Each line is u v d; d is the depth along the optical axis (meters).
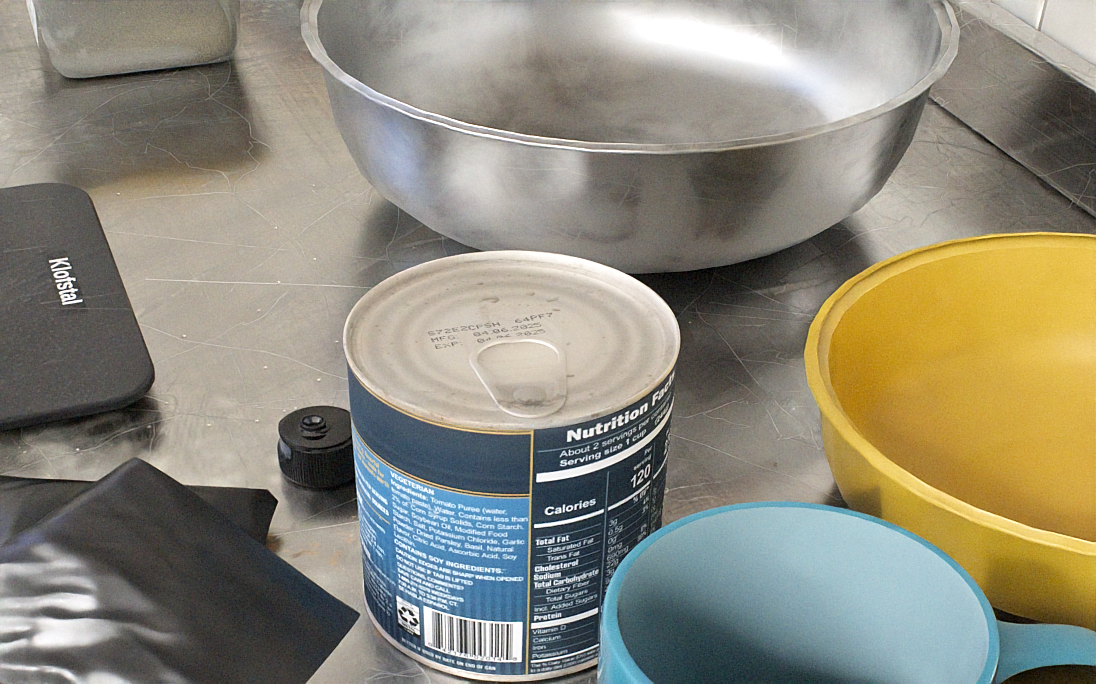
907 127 0.660
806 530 0.434
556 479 0.452
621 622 0.414
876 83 0.749
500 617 0.487
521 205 0.627
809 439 0.604
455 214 0.647
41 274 0.658
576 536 0.470
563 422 0.438
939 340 0.609
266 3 0.908
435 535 0.471
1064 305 0.610
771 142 0.599
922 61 0.705
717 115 0.789
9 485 0.556
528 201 0.624
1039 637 0.412
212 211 0.731
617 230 0.628
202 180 0.752
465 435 0.441
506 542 0.466
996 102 0.771
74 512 0.469
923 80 0.637
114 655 0.453
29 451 0.596
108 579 0.460
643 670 0.447
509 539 0.465
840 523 0.429
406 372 0.460
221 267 0.694
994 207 0.738
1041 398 0.611
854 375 0.586
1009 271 0.602
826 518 0.430
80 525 0.466
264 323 0.661
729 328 0.661
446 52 0.792
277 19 0.892
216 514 0.477
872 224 0.725
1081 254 0.598
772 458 0.595
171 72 0.840
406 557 0.485
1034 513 0.566
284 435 0.574
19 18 0.890
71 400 0.592
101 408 0.592
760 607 0.453
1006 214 0.733
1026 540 0.468
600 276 0.499
